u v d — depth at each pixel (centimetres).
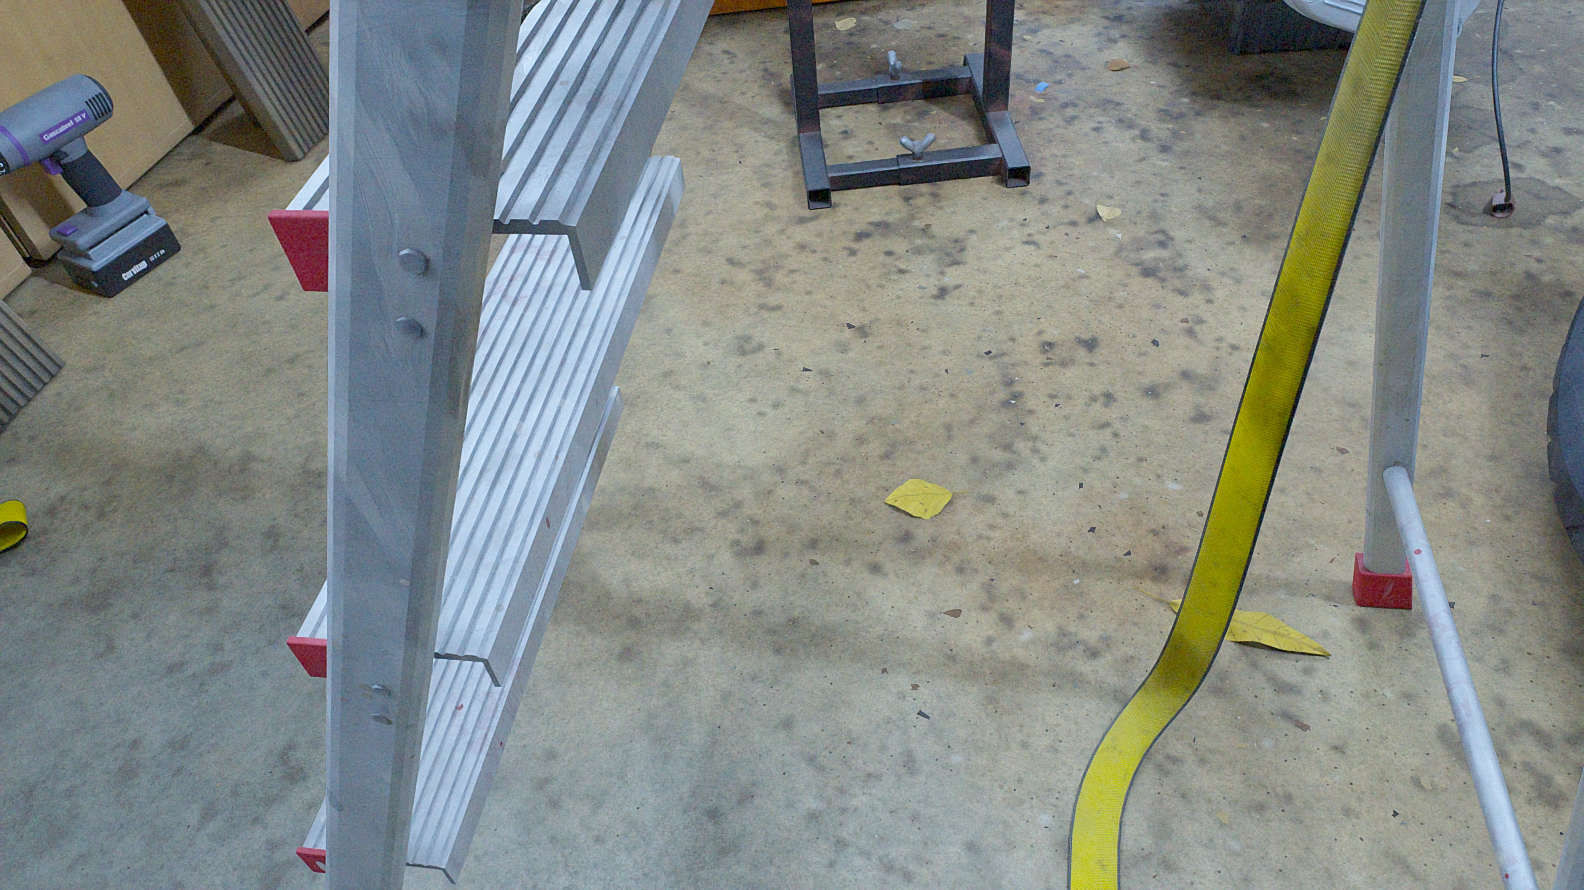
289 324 133.1
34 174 141.2
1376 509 85.1
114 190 137.9
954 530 103.1
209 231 148.8
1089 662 92.2
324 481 114.2
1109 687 90.5
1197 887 78.9
